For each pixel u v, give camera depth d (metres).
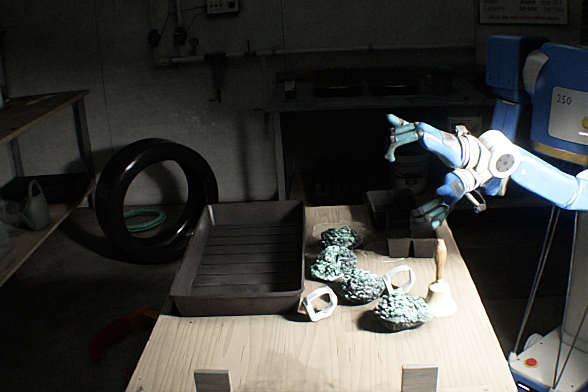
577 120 1.479
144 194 4.376
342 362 1.161
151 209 4.192
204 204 3.690
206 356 1.207
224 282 1.490
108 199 3.178
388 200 1.800
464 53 3.885
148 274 3.372
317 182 3.604
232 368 1.165
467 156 1.114
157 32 3.883
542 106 1.583
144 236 3.870
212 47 3.976
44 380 2.474
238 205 1.814
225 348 1.230
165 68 4.043
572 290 1.847
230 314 1.342
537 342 1.928
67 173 4.163
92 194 4.262
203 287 1.473
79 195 4.026
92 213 4.315
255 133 4.170
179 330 1.303
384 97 3.393
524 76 1.580
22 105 3.742
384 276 1.378
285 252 1.625
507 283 2.995
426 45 3.816
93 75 4.084
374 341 1.219
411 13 3.818
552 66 1.531
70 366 2.570
